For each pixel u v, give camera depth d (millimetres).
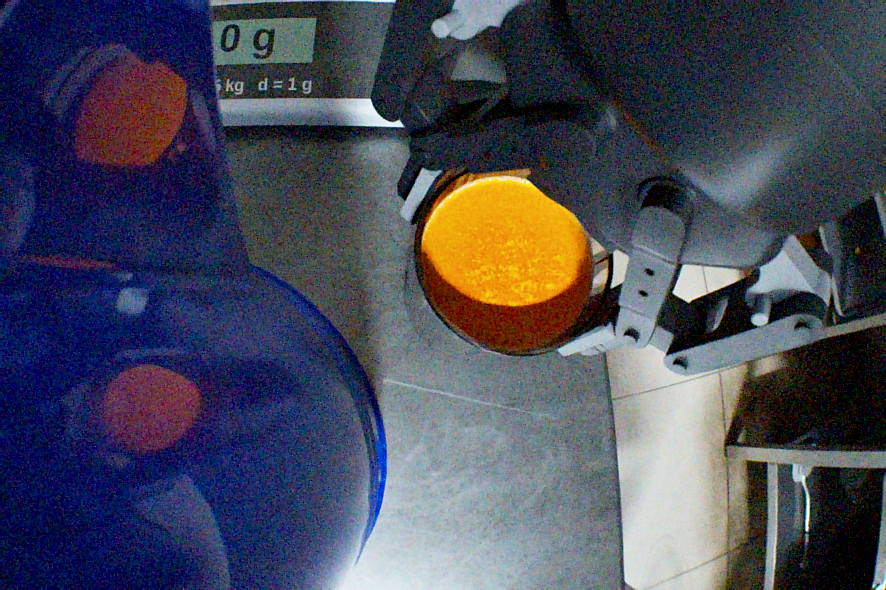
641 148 99
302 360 129
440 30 110
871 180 51
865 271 911
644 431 1096
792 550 811
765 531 1027
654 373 1153
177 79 55
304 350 139
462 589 196
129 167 51
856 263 911
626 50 63
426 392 231
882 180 51
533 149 110
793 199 59
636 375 1144
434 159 145
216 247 97
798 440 921
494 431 229
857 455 646
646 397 1128
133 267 59
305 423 100
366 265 248
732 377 1183
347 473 122
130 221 55
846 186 53
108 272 51
